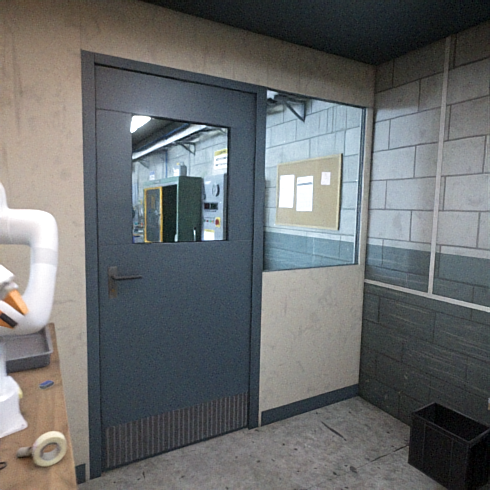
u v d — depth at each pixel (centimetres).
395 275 241.4
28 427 78.4
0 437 74.8
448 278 210.2
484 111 190.8
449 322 210.5
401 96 233.6
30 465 67.1
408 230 232.0
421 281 225.1
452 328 209.0
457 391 207.6
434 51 213.6
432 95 215.4
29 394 91.9
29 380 99.2
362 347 268.1
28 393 92.4
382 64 245.6
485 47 189.5
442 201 212.0
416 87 224.3
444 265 212.1
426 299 222.6
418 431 195.1
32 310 74.5
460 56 200.7
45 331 125.0
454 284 207.3
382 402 253.7
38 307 75.3
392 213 242.1
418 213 225.6
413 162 227.5
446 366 212.8
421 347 226.4
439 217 213.9
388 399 249.2
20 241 80.9
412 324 231.5
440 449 185.3
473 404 200.0
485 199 191.6
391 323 245.3
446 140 208.9
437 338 217.1
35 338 128.9
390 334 246.3
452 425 201.3
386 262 247.4
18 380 99.1
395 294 241.9
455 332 207.6
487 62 188.9
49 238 80.5
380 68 247.1
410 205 230.2
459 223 203.8
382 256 250.1
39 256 77.8
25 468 66.3
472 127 196.3
